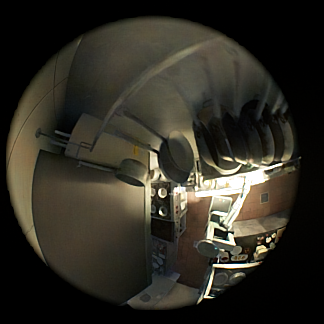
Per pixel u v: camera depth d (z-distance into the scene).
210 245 0.372
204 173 0.687
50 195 0.182
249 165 0.369
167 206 1.522
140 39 0.078
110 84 0.253
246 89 0.158
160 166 0.437
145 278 0.334
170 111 0.450
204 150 0.245
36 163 0.144
